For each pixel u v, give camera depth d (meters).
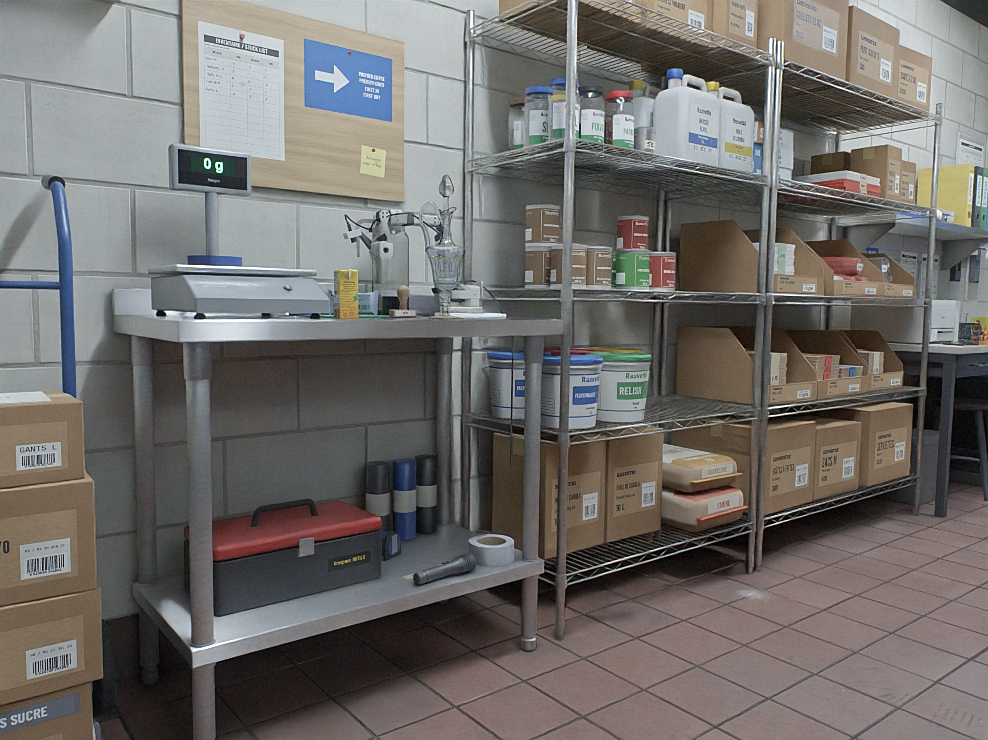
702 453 2.623
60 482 1.349
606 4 2.003
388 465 2.103
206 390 1.440
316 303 1.609
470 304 2.002
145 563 1.774
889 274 3.387
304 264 2.038
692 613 2.268
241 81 1.887
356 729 1.630
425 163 2.242
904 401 4.234
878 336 3.414
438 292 1.964
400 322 1.644
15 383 1.654
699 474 2.450
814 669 1.927
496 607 2.293
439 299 1.968
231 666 1.903
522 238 2.486
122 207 1.758
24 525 1.312
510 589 2.440
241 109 1.892
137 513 1.768
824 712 1.723
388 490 2.107
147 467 1.759
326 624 1.621
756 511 2.627
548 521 2.174
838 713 1.719
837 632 2.149
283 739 1.589
